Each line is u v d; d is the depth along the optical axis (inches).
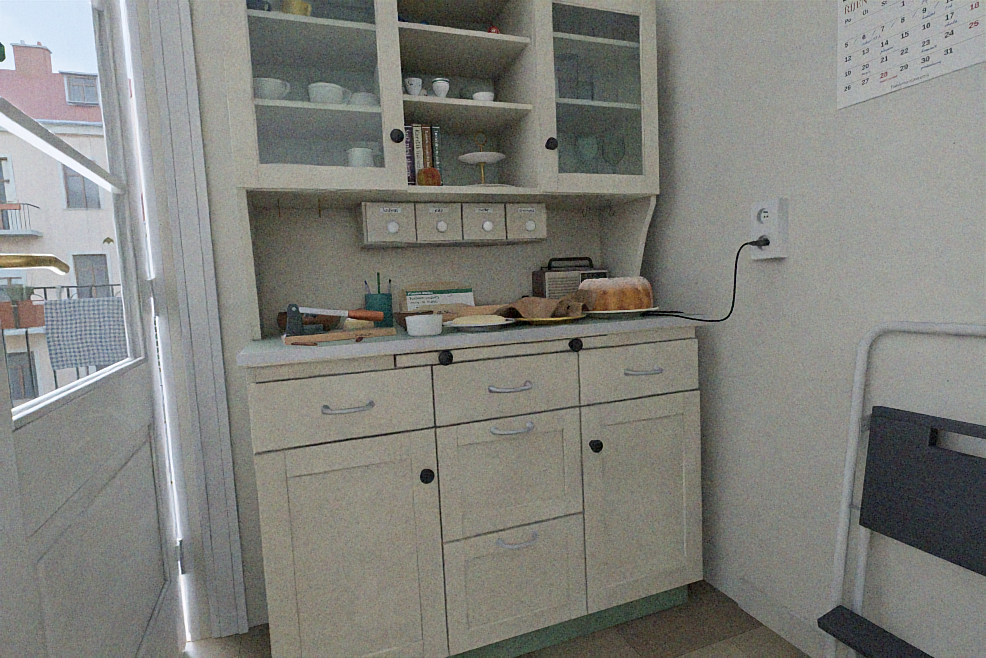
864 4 44.56
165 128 56.47
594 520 56.28
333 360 45.77
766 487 58.03
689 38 63.57
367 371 47.41
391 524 48.83
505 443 52.39
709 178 62.31
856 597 46.29
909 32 41.60
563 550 55.53
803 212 51.41
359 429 46.93
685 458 60.08
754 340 58.03
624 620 60.71
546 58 57.75
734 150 58.59
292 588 45.77
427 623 50.36
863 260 46.42
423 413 48.91
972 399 39.70
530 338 51.10
